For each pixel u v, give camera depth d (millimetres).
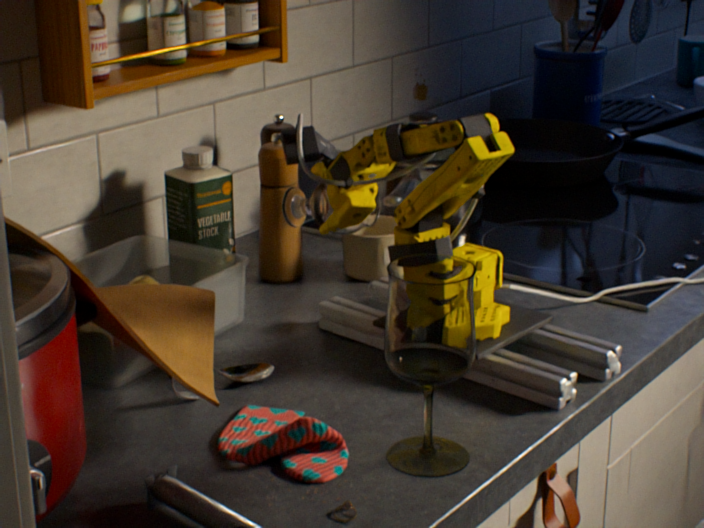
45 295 956
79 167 1428
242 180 1666
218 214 1467
